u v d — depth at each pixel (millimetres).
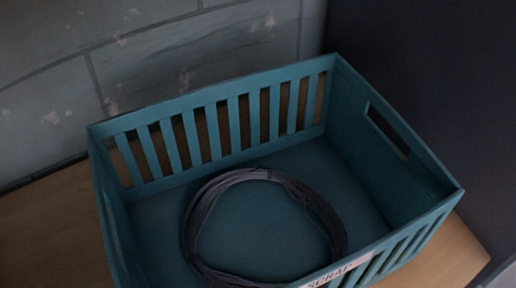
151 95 708
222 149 712
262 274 529
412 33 555
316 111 782
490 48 412
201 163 632
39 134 618
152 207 612
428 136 612
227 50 728
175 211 607
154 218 597
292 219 595
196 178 653
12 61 491
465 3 421
